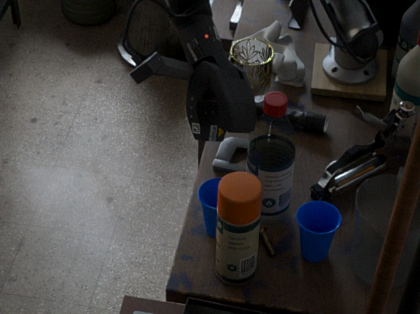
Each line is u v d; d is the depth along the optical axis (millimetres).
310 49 1945
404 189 1034
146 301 1491
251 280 1520
